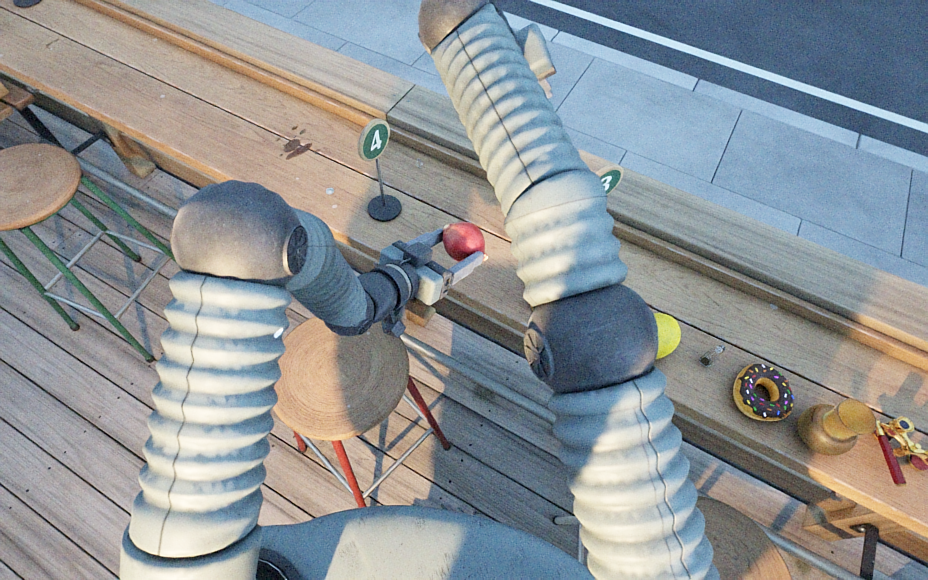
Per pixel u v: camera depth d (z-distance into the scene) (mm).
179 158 1165
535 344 353
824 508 1599
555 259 338
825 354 925
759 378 861
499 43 400
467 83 399
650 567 327
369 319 680
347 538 539
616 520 331
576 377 333
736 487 1767
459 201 1088
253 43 1272
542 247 346
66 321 1939
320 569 521
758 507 1735
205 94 1241
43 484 1699
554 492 1739
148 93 1236
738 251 979
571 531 1677
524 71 392
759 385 889
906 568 1652
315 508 1688
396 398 1147
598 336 325
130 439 1785
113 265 2160
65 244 2209
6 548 1597
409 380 1237
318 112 1221
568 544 1656
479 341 2029
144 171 2406
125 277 2131
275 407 1128
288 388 1151
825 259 975
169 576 342
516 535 550
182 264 357
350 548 533
